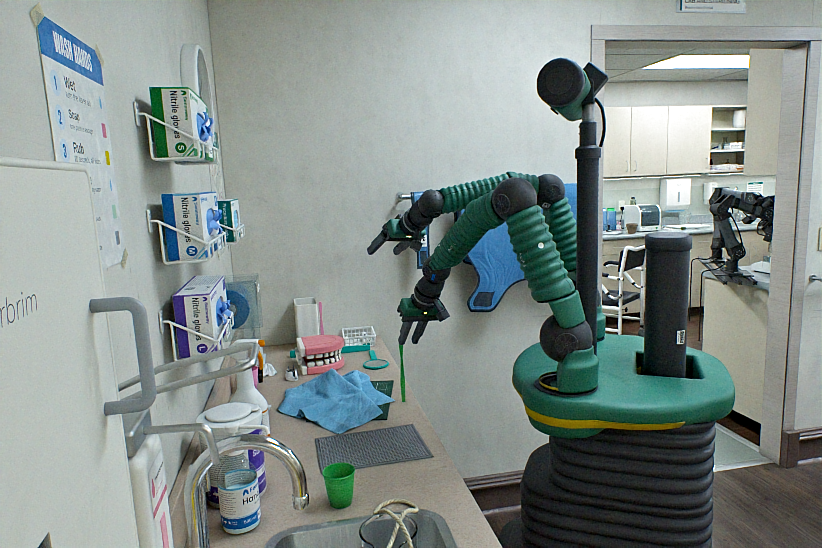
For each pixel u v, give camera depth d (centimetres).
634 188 616.3
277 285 227.6
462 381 249.7
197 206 103.6
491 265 231.7
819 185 270.6
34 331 28.7
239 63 212.5
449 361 247.0
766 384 295.2
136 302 37.1
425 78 226.8
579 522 132.8
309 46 216.4
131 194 92.6
